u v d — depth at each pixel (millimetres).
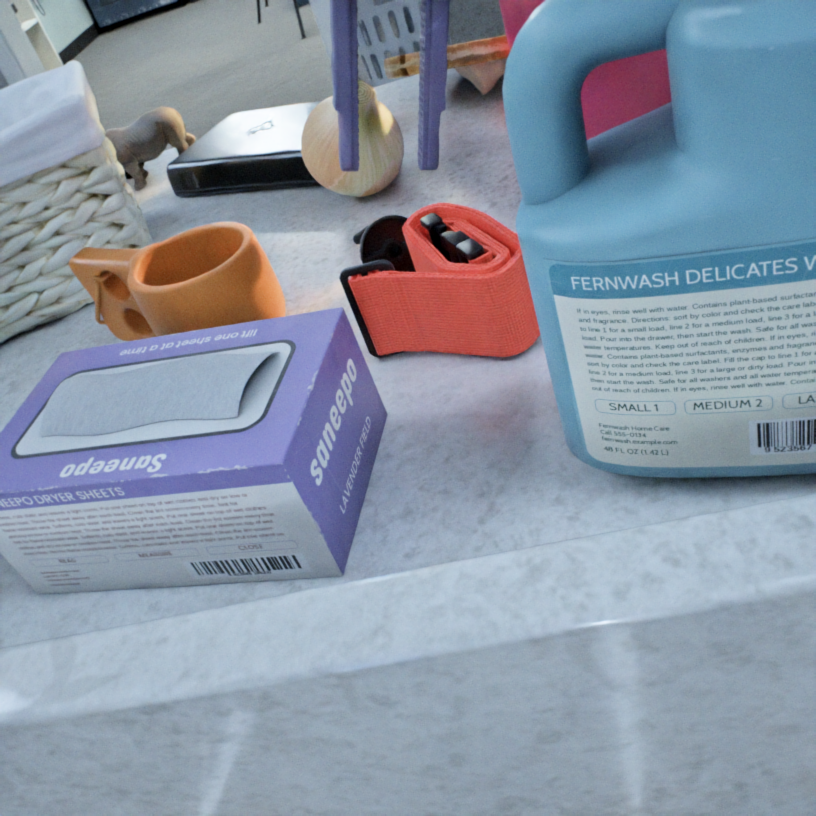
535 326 432
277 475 318
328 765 245
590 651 216
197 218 721
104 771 252
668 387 300
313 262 592
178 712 235
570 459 369
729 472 321
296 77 4023
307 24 4817
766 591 204
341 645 227
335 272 571
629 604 211
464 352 447
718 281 266
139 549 364
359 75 3058
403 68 691
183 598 373
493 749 238
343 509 362
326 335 374
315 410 346
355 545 367
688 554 218
